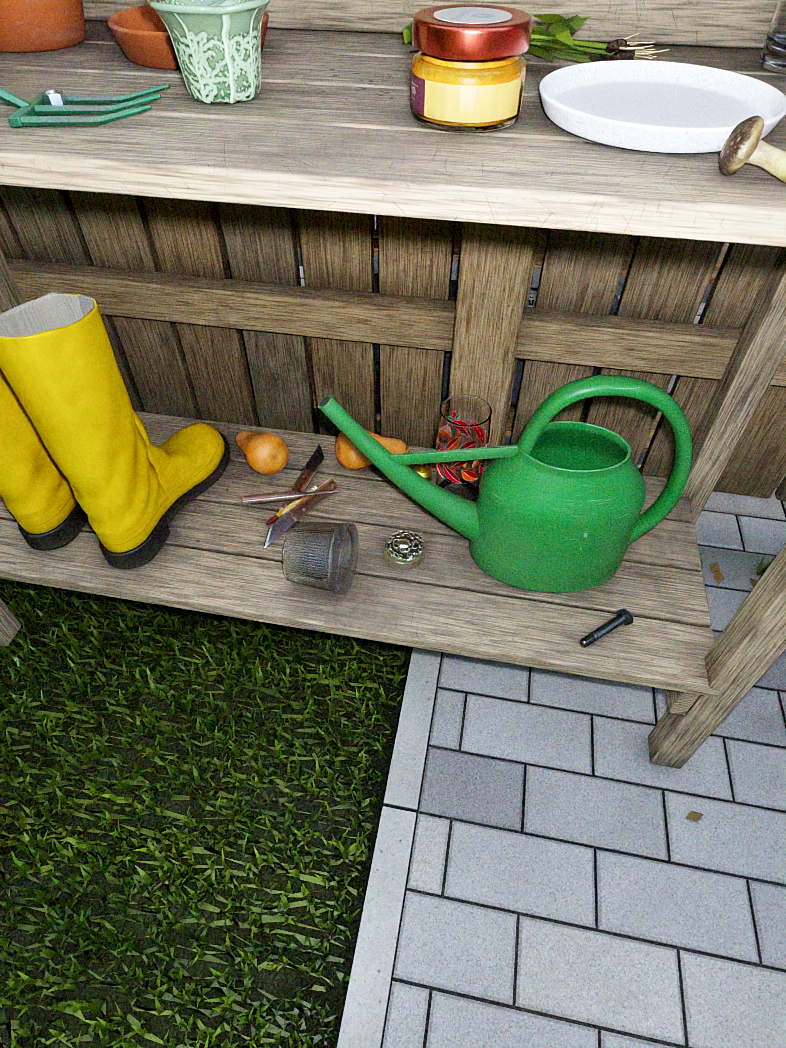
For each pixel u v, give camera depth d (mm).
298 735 1019
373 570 901
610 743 979
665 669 795
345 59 605
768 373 823
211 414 1348
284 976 807
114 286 1106
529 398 1168
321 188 412
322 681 1082
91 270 1123
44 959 819
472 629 835
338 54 624
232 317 1107
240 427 1113
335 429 1313
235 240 1051
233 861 896
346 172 411
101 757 995
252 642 1126
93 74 570
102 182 436
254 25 478
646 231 393
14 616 1099
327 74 569
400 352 1149
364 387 1221
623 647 817
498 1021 752
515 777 945
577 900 837
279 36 669
